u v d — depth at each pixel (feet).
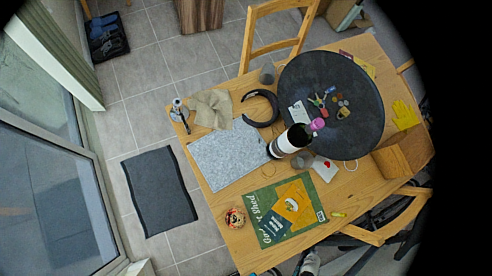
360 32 5.990
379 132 2.484
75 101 5.097
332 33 5.925
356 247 3.386
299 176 2.565
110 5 6.018
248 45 3.036
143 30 5.812
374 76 2.900
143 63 5.586
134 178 4.952
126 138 5.163
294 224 2.453
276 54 5.705
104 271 3.419
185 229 4.758
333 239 3.457
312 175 2.588
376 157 2.576
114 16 5.795
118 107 5.323
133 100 5.366
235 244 2.416
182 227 4.766
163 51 5.668
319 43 5.826
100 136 5.165
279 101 2.538
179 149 5.125
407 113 2.783
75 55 4.156
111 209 4.744
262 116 2.733
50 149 3.184
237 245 2.414
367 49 3.007
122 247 4.549
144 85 5.454
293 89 2.625
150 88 5.438
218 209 2.493
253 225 2.445
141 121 5.255
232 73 5.556
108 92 5.405
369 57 2.976
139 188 4.908
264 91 2.661
